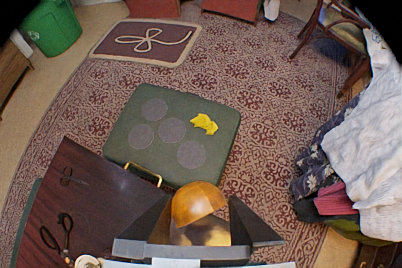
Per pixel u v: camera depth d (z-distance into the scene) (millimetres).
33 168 1174
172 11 1376
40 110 1297
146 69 1311
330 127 884
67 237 478
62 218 492
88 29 1514
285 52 1334
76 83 1324
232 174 1123
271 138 1165
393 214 359
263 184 1105
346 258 979
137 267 94
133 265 94
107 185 519
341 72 1297
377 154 414
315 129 1173
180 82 1271
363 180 439
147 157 720
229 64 1300
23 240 484
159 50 1347
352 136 535
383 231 388
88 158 539
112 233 490
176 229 490
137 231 114
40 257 473
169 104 764
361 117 494
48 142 1215
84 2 1620
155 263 91
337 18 872
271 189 1097
